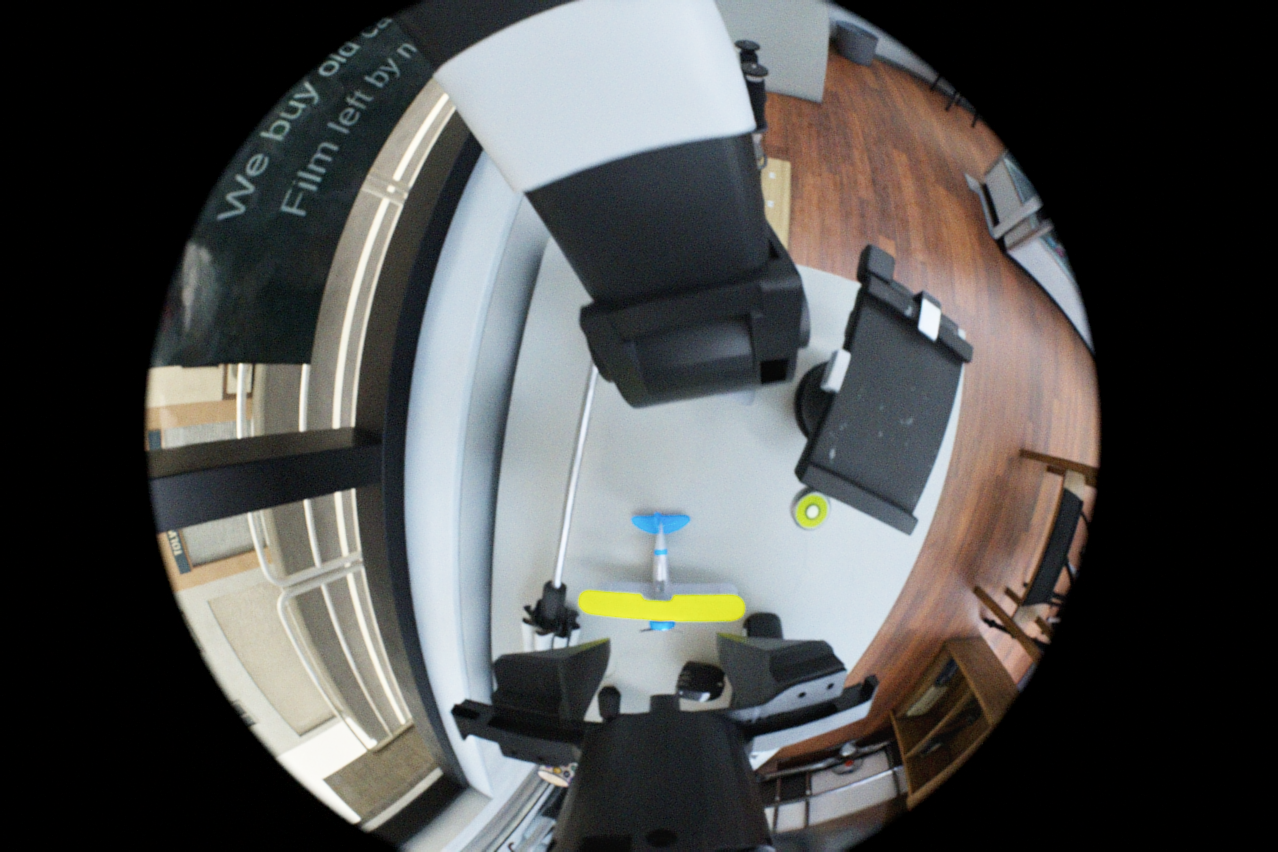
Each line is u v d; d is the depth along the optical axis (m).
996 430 0.592
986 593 0.535
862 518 0.202
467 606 0.305
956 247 0.578
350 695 3.454
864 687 0.076
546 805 1.112
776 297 0.074
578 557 0.276
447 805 0.306
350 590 2.064
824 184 0.734
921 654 0.692
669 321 0.086
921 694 0.608
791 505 0.124
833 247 0.763
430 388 0.262
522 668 0.103
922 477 0.099
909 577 0.740
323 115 0.074
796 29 0.286
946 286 0.629
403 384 0.262
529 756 0.084
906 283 0.691
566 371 0.265
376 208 1.614
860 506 0.105
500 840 0.516
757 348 0.092
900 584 0.189
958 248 0.574
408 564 0.299
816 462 0.115
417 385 0.268
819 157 0.717
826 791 0.520
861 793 0.390
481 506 0.307
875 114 0.562
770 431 0.222
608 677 0.279
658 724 0.068
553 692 0.100
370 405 0.257
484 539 0.321
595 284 0.080
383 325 0.245
